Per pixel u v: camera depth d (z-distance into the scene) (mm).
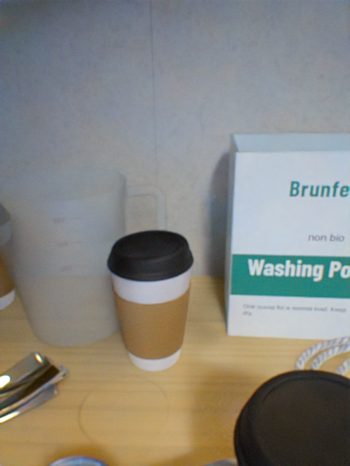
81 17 387
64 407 290
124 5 381
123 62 401
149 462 248
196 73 402
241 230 319
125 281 278
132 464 247
